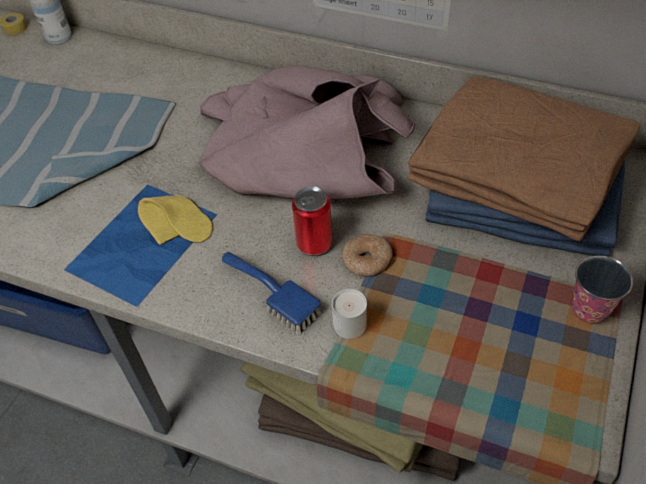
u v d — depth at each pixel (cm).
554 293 120.3
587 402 107.9
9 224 135.5
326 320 119.1
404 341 115.8
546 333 115.6
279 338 117.3
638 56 128.4
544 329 116.0
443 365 112.8
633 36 126.0
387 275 124.1
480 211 124.8
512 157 122.4
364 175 124.7
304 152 129.5
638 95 134.2
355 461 173.9
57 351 197.1
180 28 162.3
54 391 189.5
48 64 165.7
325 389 113.6
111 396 187.8
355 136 129.6
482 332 116.2
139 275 126.6
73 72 163.5
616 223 122.4
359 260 123.2
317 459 174.7
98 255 129.8
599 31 127.6
